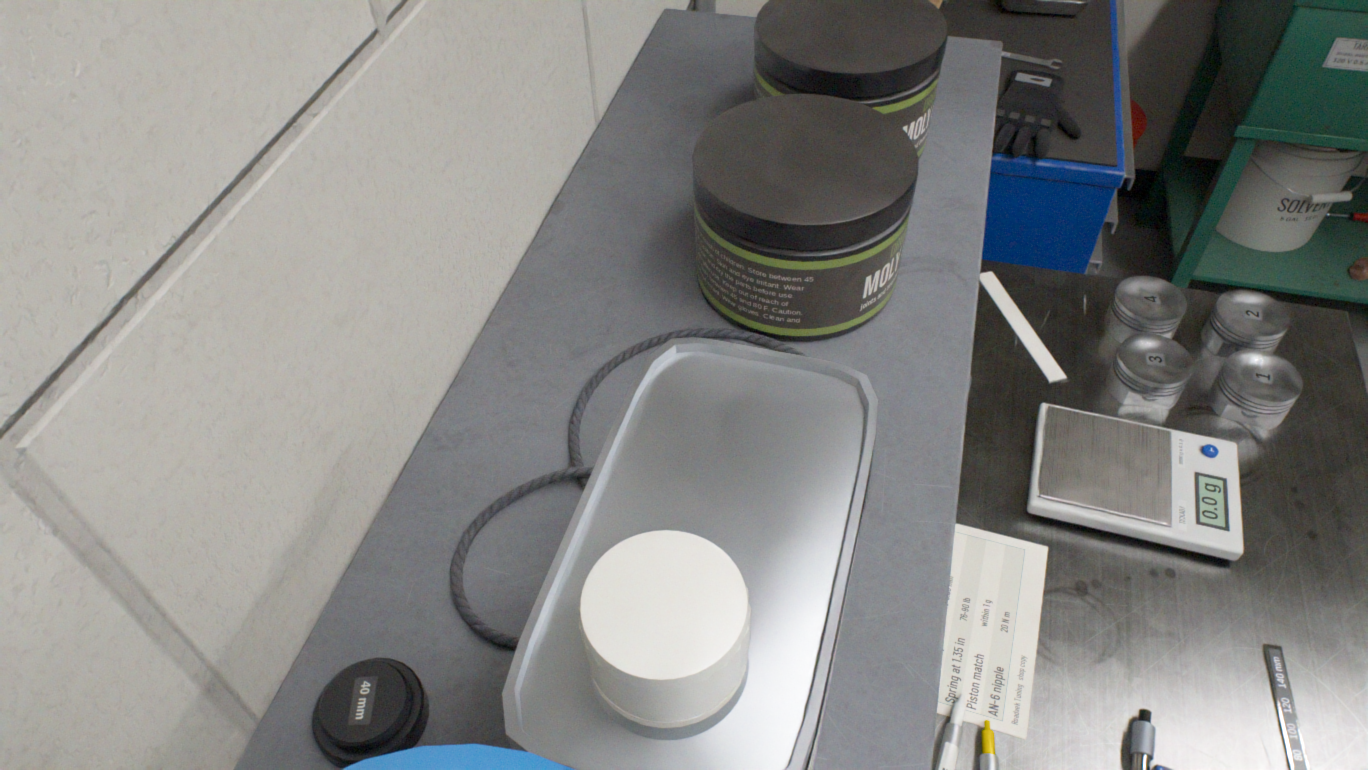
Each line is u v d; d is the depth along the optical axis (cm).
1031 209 139.8
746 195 43.5
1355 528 102.0
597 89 60.4
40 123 22.8
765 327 47.2
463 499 42.1
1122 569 99.8
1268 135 201.0
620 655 17.0
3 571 24.0
